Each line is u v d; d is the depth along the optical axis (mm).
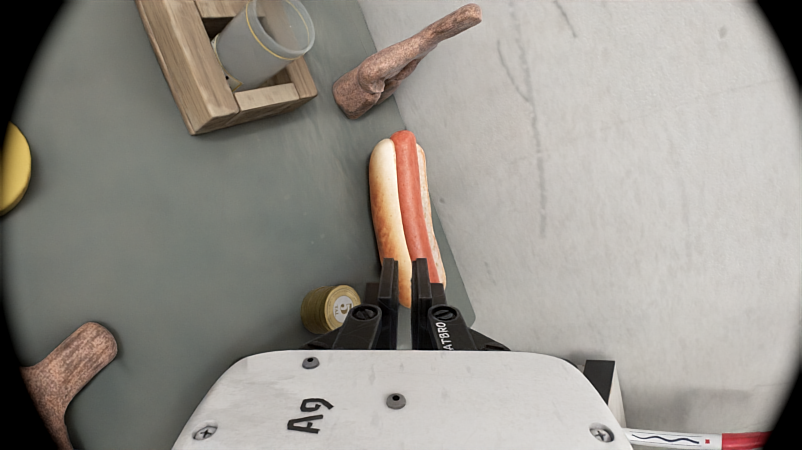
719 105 200
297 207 213
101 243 134
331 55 251
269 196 199
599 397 81
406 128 329
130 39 149
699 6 184
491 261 341
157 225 153
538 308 335
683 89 208
